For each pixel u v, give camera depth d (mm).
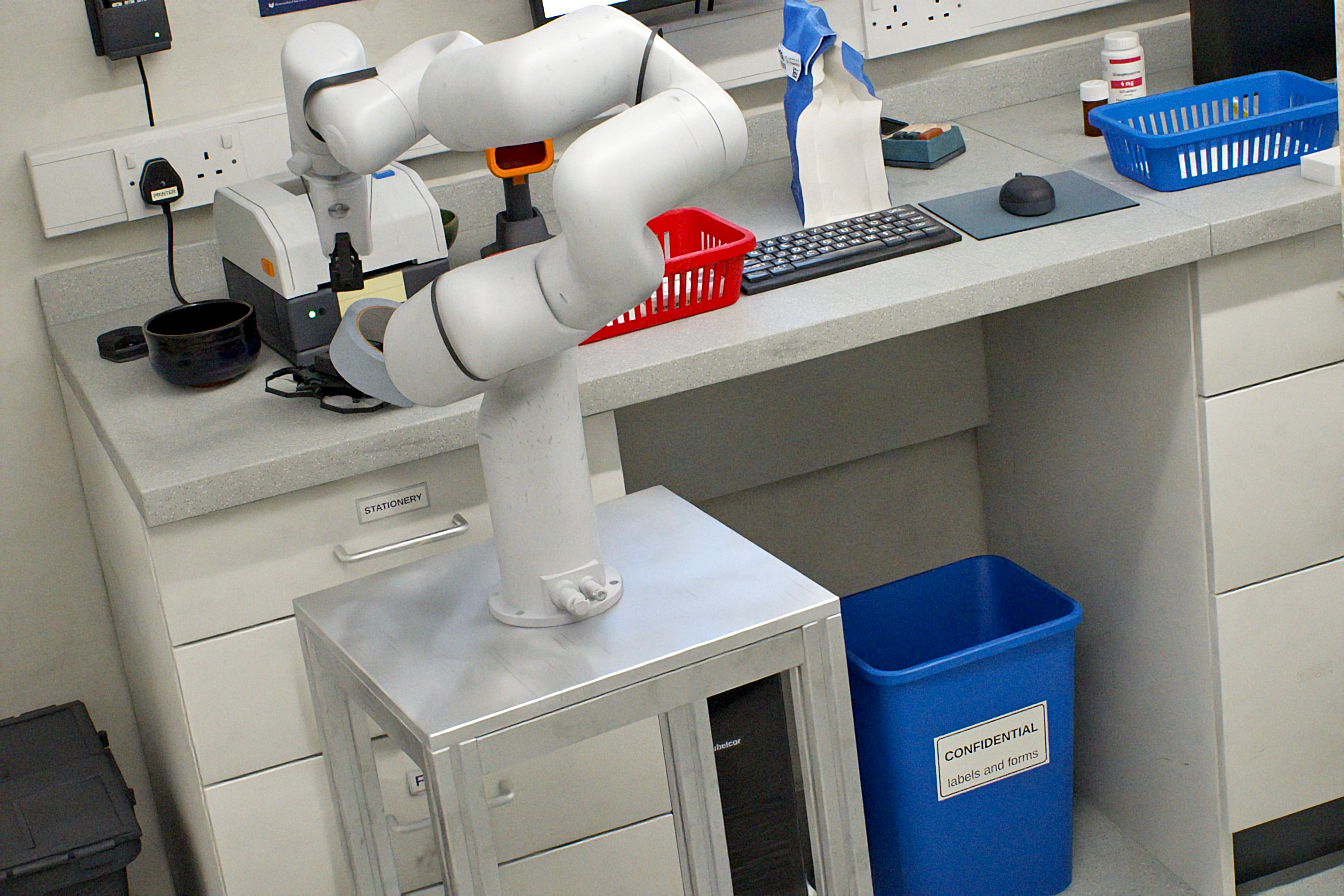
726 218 3084
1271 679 3091
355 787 2479
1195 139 2906
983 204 2989
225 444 2566
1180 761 3211
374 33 3086
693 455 3346
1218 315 2905
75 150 2955
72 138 2995
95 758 2992
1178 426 3003
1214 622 3042
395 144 2241
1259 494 3001
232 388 2728
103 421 2682
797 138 2968
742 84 3230
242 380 2749
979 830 3198
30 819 2871
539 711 2173
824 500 3507
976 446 3569
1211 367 2923
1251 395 2954
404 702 2196
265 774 2650
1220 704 3079
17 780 2965
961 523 3599
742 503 3463
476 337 2087
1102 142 3181
